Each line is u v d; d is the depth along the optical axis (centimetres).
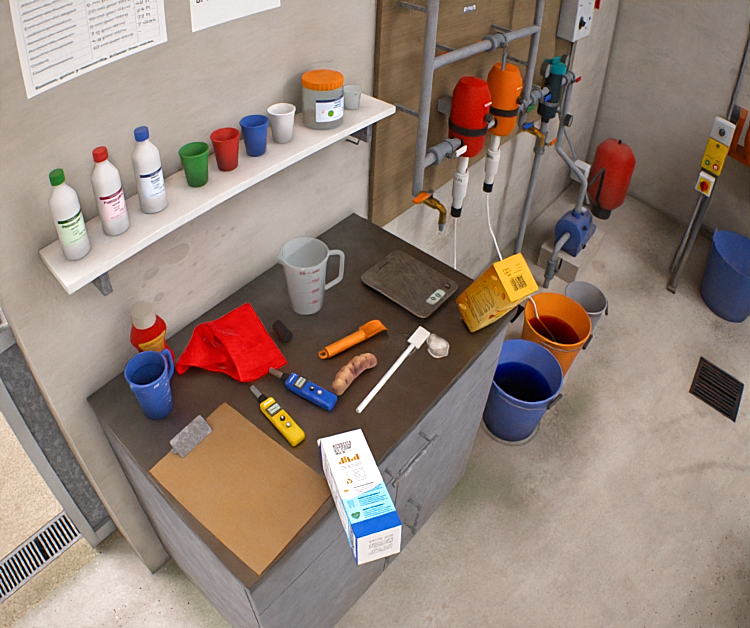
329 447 102.9
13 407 125.7
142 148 93.6
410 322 139.2
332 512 104.5
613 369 244.4
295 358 129.8
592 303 259.1
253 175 111.4
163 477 105.3
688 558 174.9
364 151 162.7
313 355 130.6
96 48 84.1
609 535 185.1
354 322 138.7
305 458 110.8
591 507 194.1
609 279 291.6
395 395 123.0
